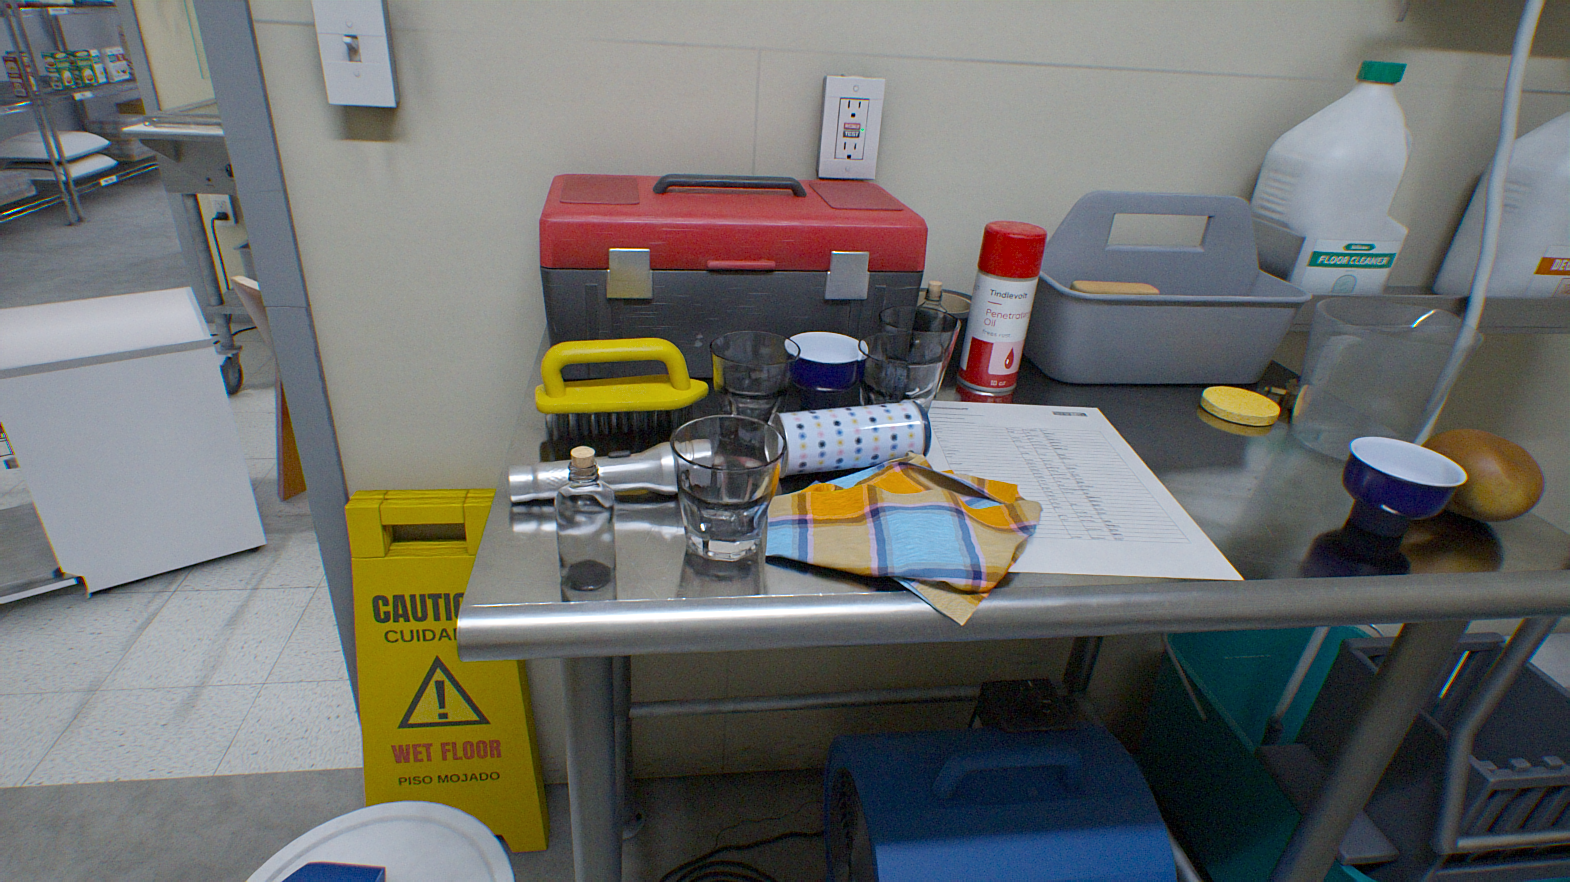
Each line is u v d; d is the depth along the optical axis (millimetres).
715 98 985
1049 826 1045
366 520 1135
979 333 895
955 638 594
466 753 1281
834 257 849
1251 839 1184
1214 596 615
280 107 935
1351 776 830
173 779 1448
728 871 1347
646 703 1308
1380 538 692
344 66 891
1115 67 1024
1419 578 645
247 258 2705
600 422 775
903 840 1018
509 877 929
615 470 664
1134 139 1069
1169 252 978
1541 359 1310
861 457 715
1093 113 1047
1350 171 967
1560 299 1056
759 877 1347
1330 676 1114
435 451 1155
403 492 1168
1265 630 1411
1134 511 707
